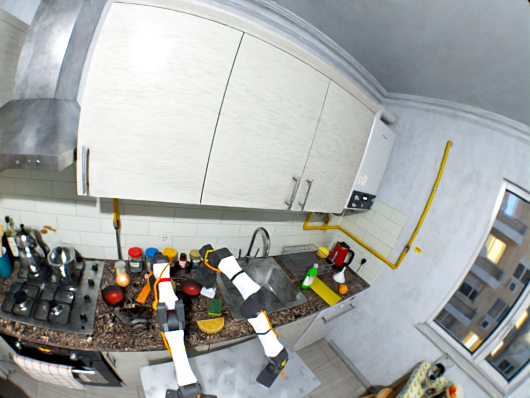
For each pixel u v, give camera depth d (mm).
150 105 532
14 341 251
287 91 717
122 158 560
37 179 599
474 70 397
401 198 1309
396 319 1172
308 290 1268
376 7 455
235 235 1327
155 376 500
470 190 797
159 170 639
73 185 728
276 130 774
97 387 683
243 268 1339
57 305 516
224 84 607
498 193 596
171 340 499
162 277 623
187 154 662
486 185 682
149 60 461
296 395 555
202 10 434
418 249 1137
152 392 431
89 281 734
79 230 822
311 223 1637
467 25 216
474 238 747
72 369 403
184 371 452
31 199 606
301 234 1639
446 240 943
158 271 642
